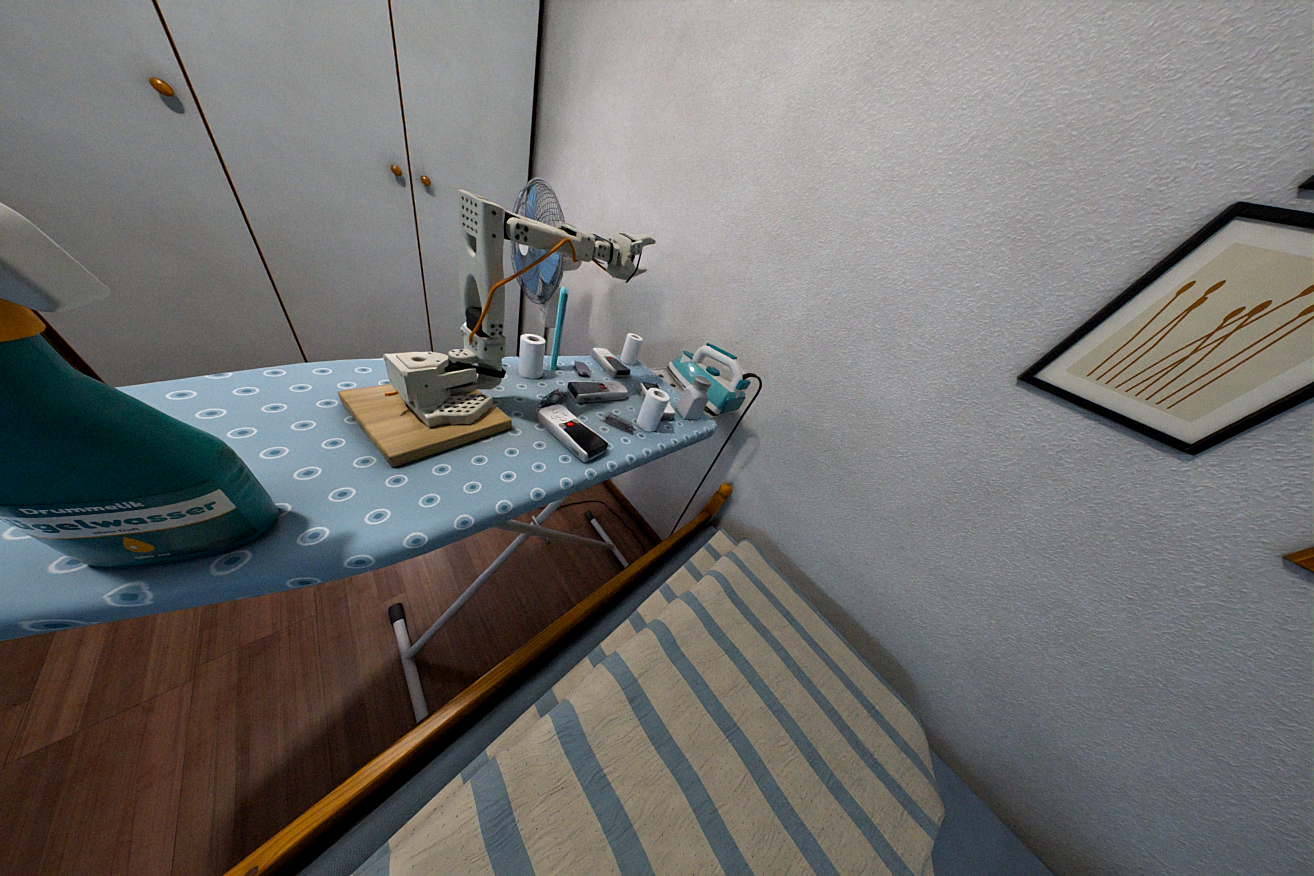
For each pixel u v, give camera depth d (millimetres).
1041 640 532
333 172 979
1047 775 565
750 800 414
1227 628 396
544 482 347
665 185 888
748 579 736
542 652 528
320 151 935
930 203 512
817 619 714
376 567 237
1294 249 314
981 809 586
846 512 732
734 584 705
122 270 830
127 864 444
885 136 532
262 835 502
